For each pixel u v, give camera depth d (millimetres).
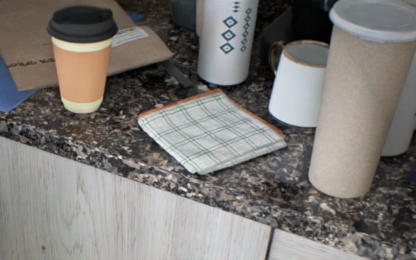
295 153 853
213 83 971
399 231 744
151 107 928
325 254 824
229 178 810
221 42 934
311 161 799
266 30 1025
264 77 1000
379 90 702
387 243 732
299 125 890
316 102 872
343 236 753
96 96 900
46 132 879
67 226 1005
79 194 963
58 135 873
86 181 944
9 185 1019
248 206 791
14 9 1148
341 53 701
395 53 678
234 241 878
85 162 873
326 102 743
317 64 914
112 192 932
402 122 817
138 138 870
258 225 848
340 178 771
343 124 734
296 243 836
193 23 1102
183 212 893
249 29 930
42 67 991
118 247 979
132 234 954
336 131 744
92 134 875
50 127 885
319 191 795
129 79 985
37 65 995
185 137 857
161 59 987
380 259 745
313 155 791
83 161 874
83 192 957
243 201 791
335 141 750
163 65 998
